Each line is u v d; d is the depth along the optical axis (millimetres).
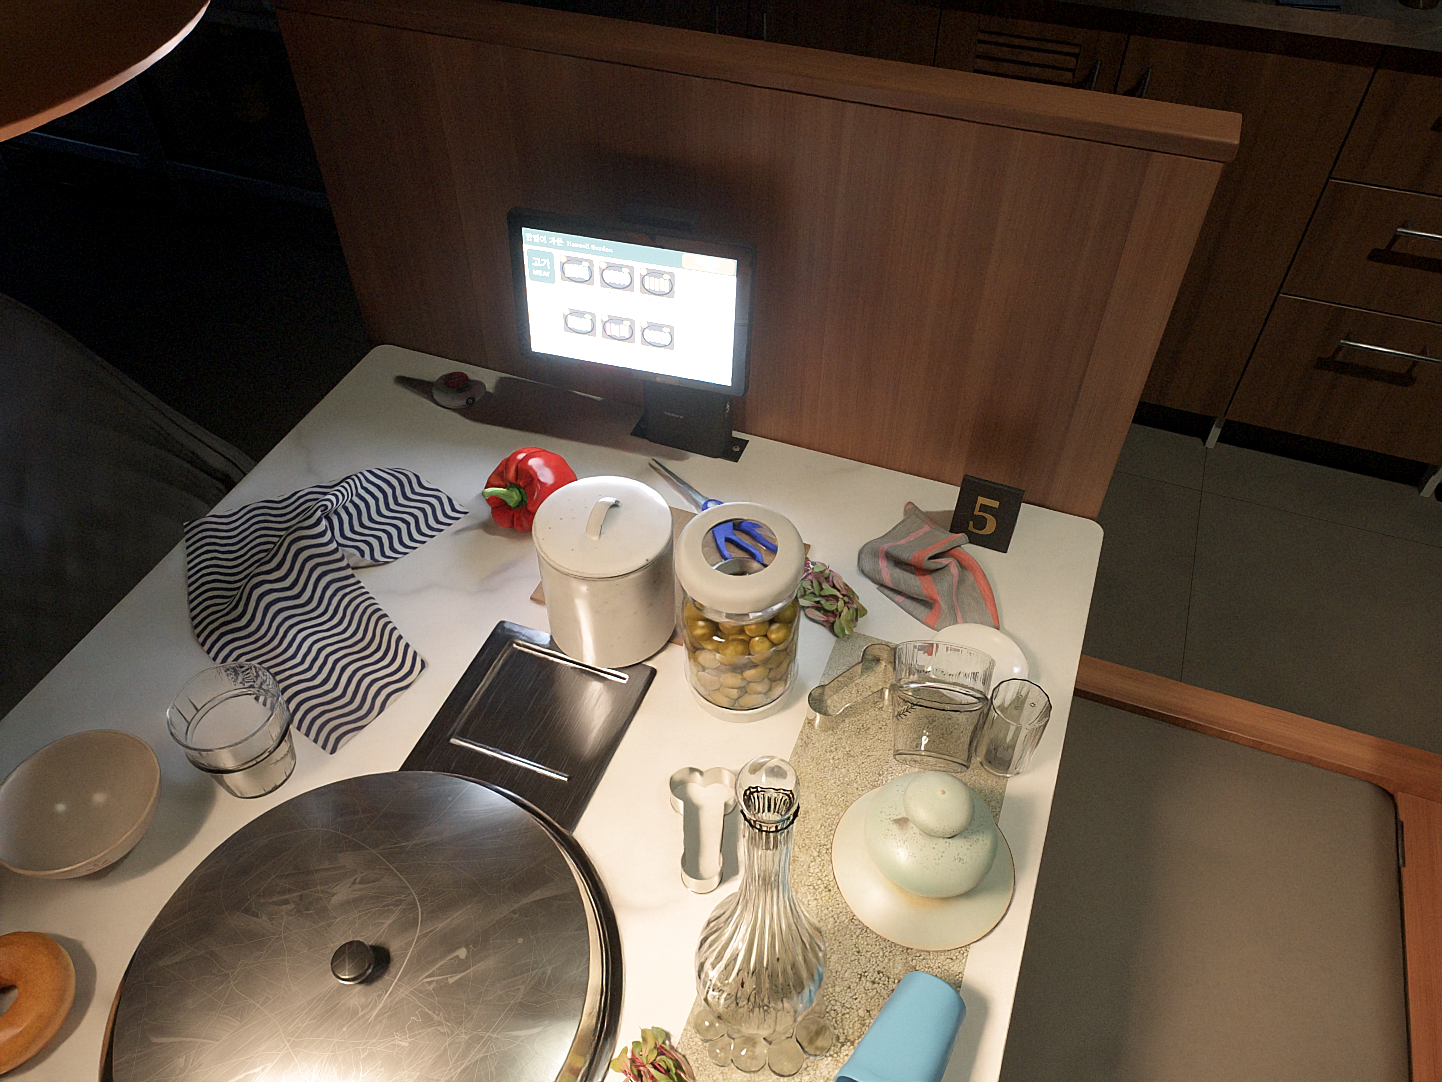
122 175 2930
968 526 1119
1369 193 1848
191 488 1465
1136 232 926
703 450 1217
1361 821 1214
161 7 287
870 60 957
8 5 250
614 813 914
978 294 1022
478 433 1253
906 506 1160
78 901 863
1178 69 1826
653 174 1062
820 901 859
